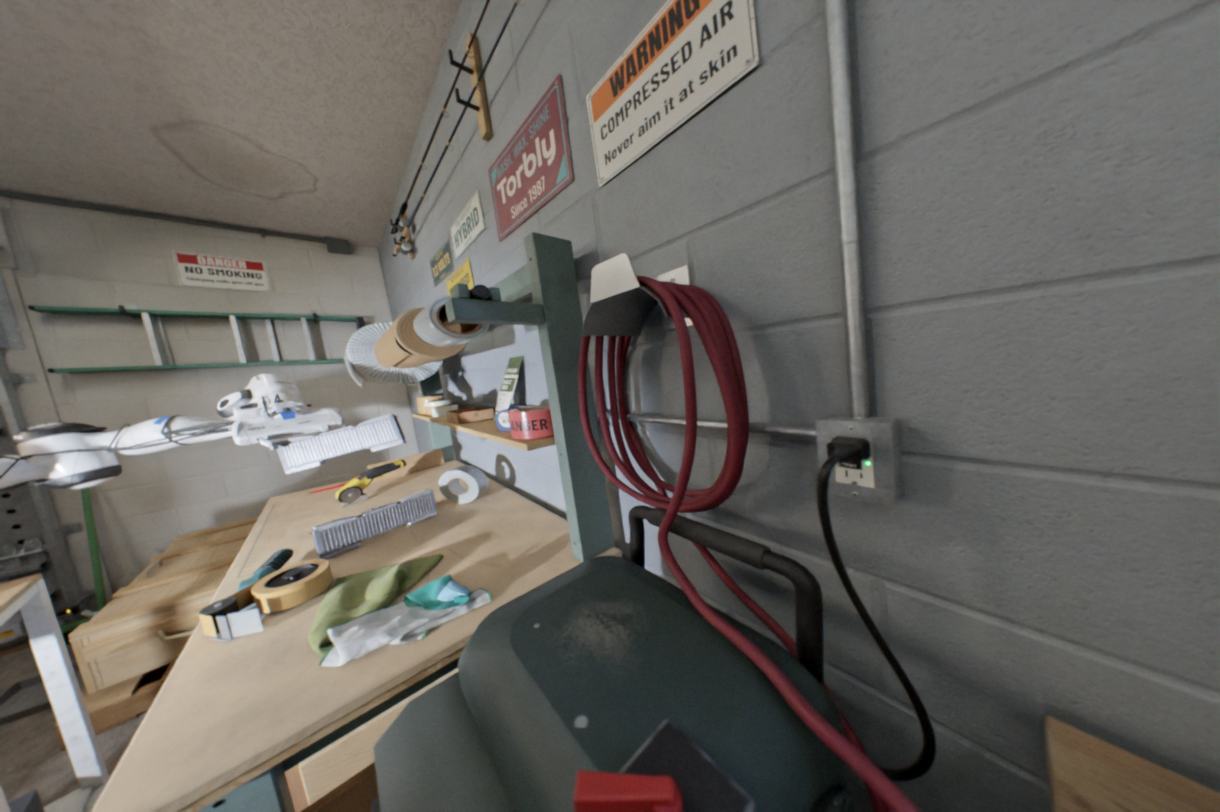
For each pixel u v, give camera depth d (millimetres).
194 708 417
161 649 1158
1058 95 245
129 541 1725
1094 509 264
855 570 405
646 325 589
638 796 179
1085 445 262
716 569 483
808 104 360
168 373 1811
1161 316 230
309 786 550
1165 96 216
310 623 555
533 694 293
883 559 379
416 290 1794
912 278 321
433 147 1236
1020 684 312
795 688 269
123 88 1071
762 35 381
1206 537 231
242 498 1983
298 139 1342
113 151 1330
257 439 779
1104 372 250
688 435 400
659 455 620
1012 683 316
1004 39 259
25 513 1508
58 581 1558
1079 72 238
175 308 1829
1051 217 257
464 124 1005
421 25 952
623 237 595
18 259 1537
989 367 293
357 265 2350
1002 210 274
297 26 929
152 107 1147
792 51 363
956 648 343
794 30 358
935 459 333
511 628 370
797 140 373
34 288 1559
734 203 437
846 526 402
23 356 1532
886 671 397
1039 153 256
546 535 795
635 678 299
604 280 450
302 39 965
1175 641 247
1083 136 240
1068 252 254
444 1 896
